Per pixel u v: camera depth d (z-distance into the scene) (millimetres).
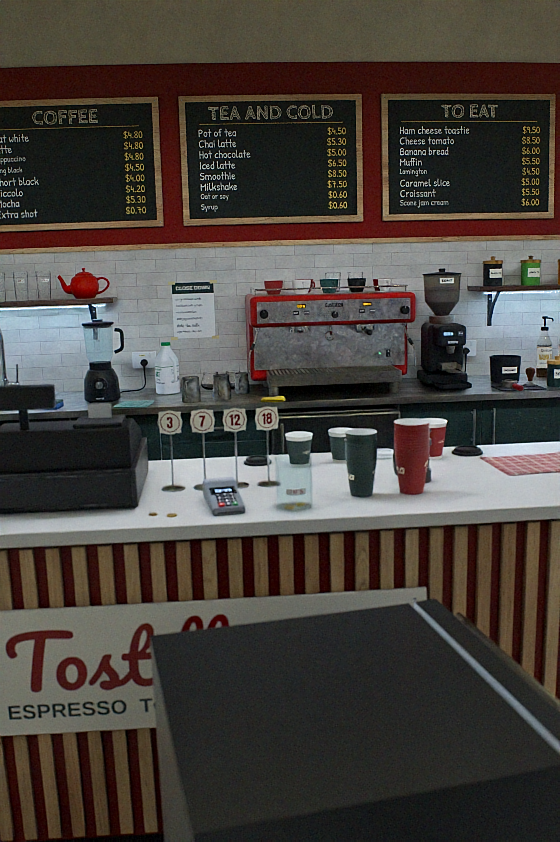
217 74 3981
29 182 3976
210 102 3979
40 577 1915
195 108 3978
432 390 3893
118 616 1915
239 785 1114
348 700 1330
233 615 1937
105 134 3966
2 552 1877
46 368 4172
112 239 4081
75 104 3929
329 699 1335
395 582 1990
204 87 3987
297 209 4105
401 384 4114
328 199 4109
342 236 4172
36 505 2004
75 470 2009
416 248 4217
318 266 4193
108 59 3942
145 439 2358
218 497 1985
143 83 3960
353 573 1977
